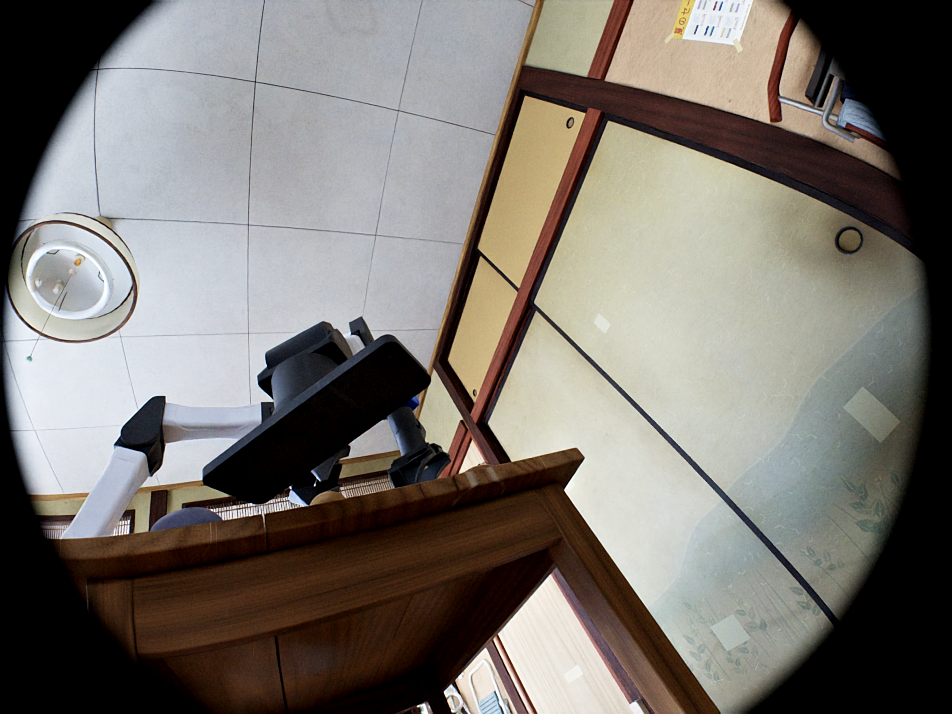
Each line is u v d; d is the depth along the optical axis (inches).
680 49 45.60
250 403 93.32
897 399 29.68
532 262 72.09
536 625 75.00
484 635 27.50
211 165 61.57
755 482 41.41
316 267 80.44
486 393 86.89
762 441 40.84
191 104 55.18
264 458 12.73
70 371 68.97
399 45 62.85
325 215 75.05
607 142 57.48
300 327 86.96
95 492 21.53
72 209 54.84
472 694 98.41
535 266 71.42
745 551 43.26
